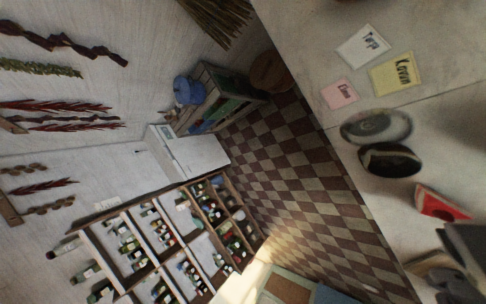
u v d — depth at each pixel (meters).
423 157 0.283
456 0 0.198
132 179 1.643
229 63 0.925
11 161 1.148
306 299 1.823
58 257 1.129
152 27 0.558
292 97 1.122
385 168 0.318
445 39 0.215
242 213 2.187
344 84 0.311
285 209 1.743
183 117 1.199
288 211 1.725
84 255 1.217
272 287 2.144
